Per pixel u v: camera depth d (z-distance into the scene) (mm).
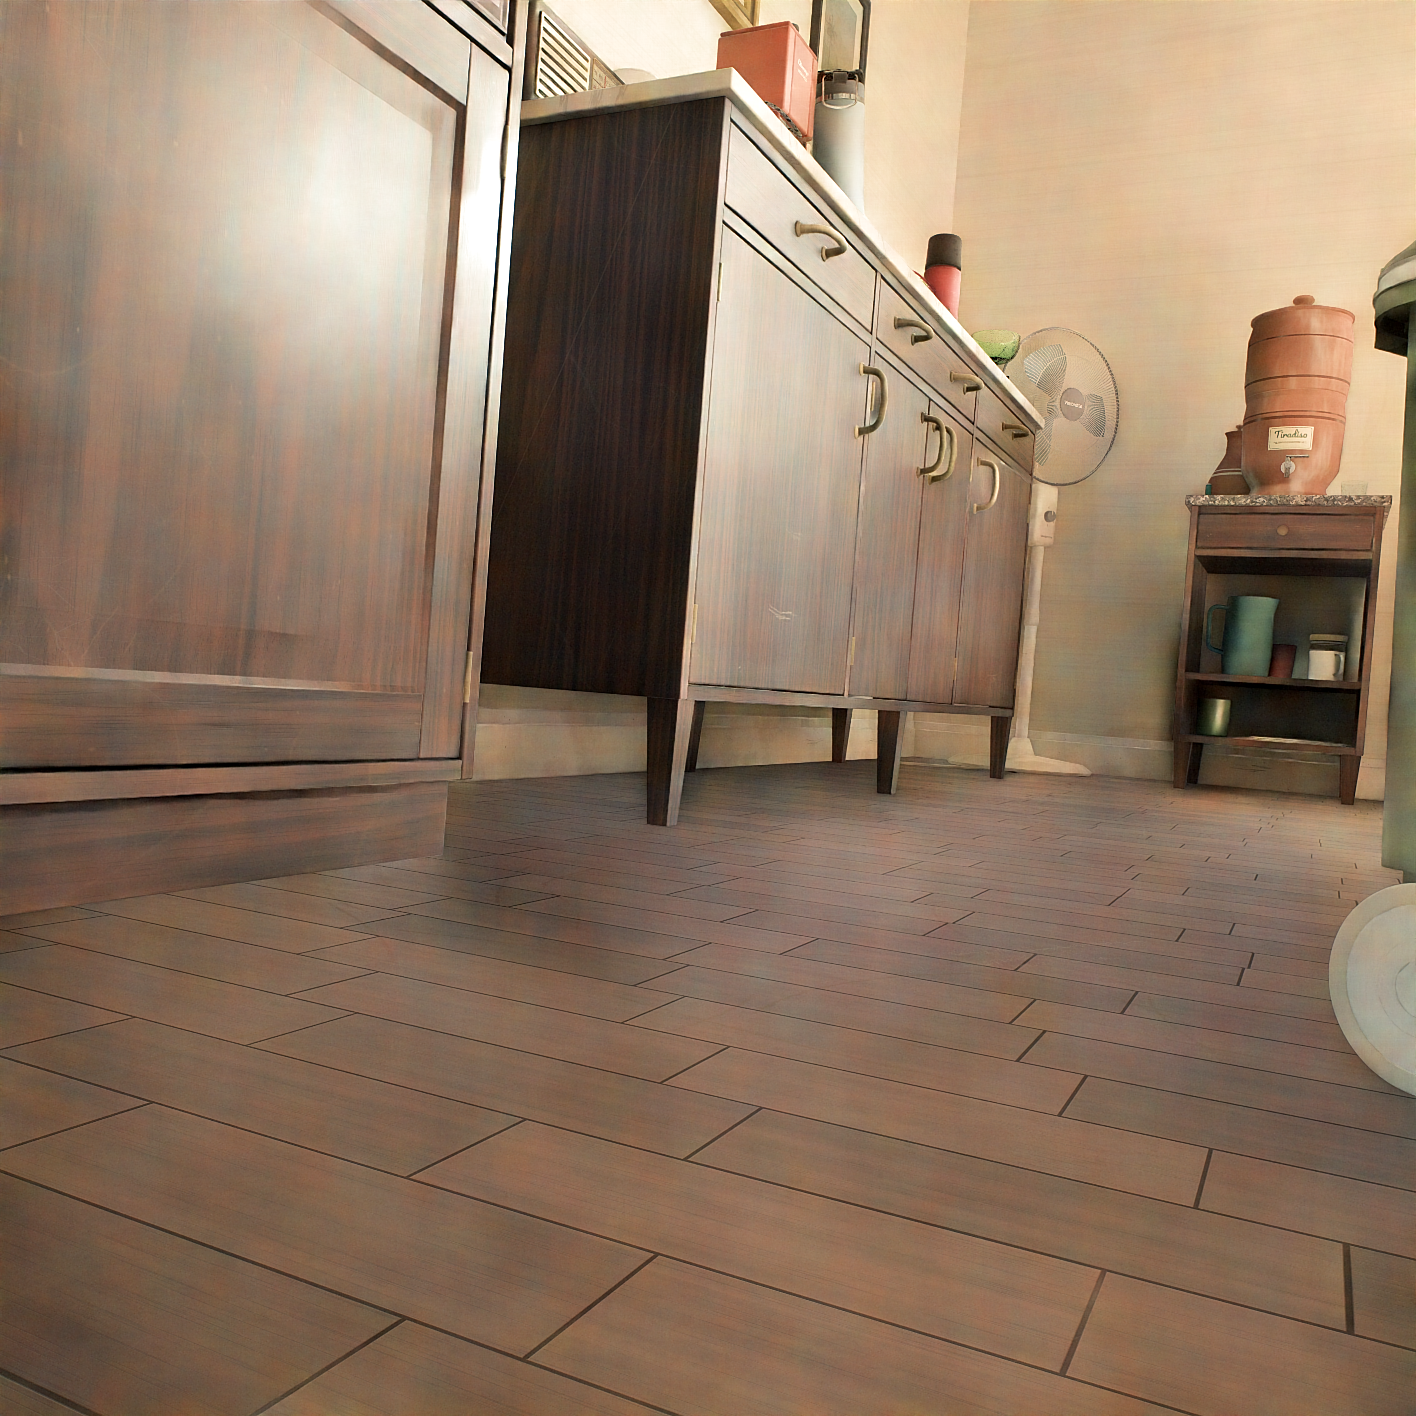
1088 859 1473
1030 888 1196
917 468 2211
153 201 780
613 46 2107
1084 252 3735
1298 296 3160
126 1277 334
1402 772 613
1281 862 1602
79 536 752
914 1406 301
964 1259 383
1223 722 3271
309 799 971
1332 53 3452
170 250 794
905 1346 329
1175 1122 529
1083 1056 621
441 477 1048
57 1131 429
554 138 1553
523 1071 532
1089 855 1516
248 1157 420
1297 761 3451
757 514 1622
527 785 1890
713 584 1522
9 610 717
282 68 864
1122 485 3677
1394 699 621
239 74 832
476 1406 288
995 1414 300
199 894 862
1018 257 3820
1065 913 1062
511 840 1259
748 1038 608
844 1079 554
